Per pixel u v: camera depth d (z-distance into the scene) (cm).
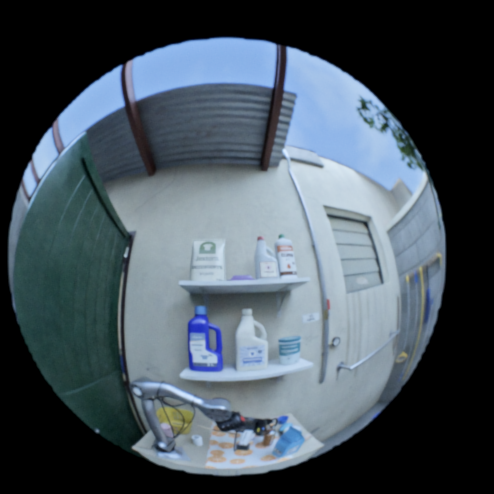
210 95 61.1
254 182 114.7
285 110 69.0
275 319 78.9
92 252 53.4
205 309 68.6
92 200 47.3
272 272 73.2
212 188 111.5
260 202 107.0
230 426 22.4
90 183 42.0
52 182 16.8
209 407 25.7
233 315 79.8
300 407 54.4
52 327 19.0
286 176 119.6
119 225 77.8
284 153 121.4
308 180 119.9
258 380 65.6
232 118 81.6
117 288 78.1
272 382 64.6
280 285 68.5
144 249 93.0
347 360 64.8
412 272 59.8
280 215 103.3
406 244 71.2
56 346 17.2
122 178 122.0
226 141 102.5
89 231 48.9
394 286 81.9
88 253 49.9
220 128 91.2
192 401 27.1
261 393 61.9
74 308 36.0
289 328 76.7
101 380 36.1
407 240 69.0
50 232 23.0
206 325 63.8
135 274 86.8
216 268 74.3
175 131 89.2
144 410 23.6
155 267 88.7
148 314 78.4
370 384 47.4
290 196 110.5
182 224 99.6
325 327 73.3
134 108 54.1
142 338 72.8
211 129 92.1
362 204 115.5
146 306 80.0
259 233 97.7
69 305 33.3
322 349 70.4
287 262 75.6
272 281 64.1
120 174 120.6
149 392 26.2
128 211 104.9
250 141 102.0
